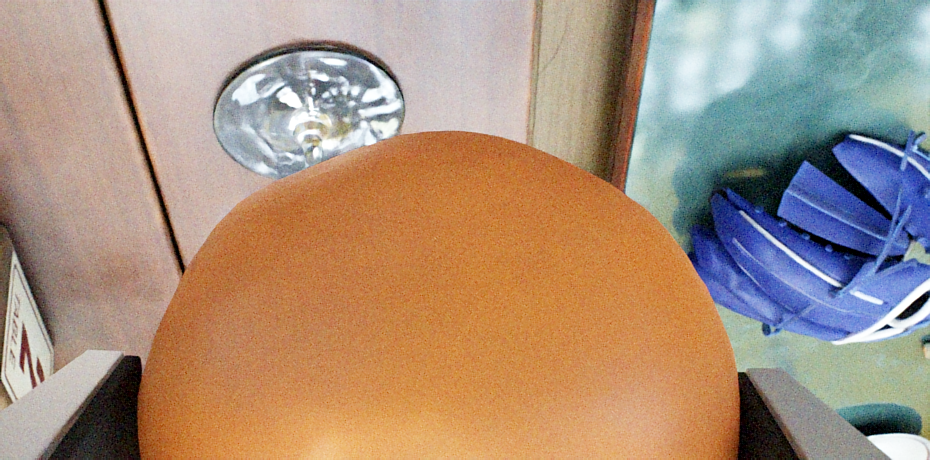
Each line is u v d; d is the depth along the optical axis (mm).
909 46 843
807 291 889
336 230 101
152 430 108
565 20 1407
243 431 97
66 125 387
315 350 96
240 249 106
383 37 379
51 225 426
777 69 844
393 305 95
